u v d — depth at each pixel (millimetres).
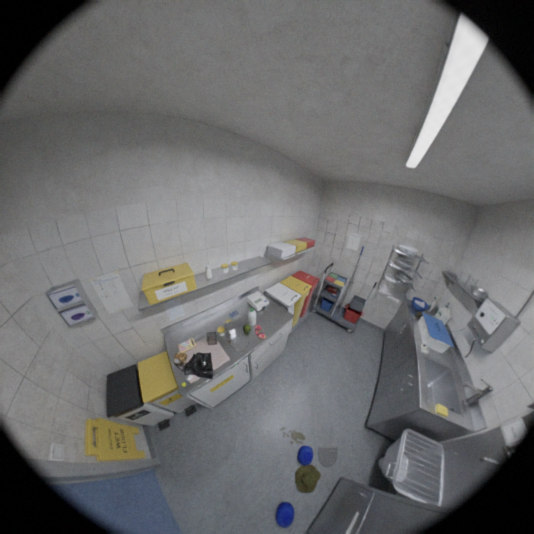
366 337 1724
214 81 266
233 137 781
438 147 261
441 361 403
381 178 1180
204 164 735
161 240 709
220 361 753
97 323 427
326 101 366
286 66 204
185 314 989
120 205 454
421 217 1051
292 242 1641
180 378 569
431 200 876
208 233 952
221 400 877
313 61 163
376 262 1722
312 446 499
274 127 693
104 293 468
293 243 1593
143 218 582
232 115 547
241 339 960
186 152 615
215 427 657
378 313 1790
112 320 518
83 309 329
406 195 1137
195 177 731
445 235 820
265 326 1110
